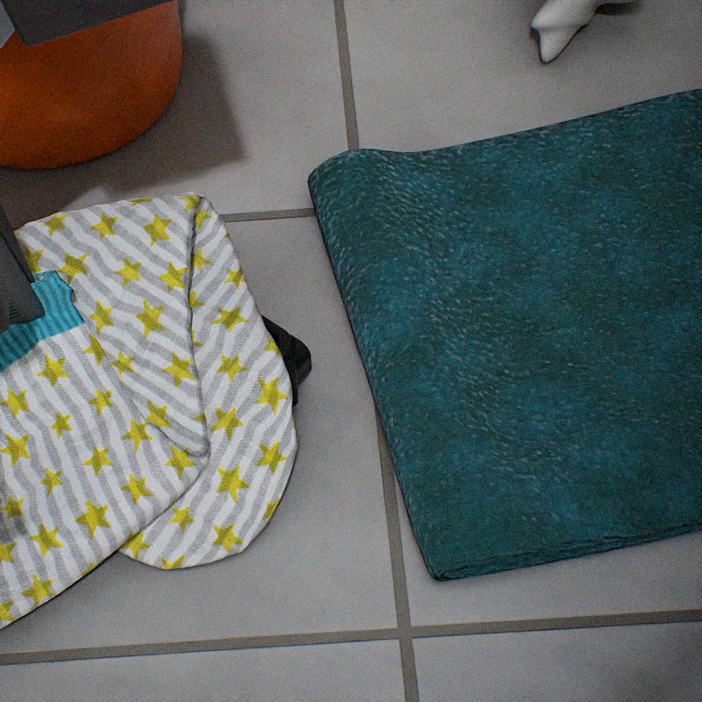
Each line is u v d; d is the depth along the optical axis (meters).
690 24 0.687
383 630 0.552
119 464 0.558
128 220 0.580
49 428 0.566
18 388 0.568
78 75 0.631
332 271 0.630
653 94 0.668
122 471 0.557
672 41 0.682
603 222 0.628
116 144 0.663
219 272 0.589
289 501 0.579
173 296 0.568
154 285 0.570
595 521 0.563
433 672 0.544
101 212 0.586
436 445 0.574
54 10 0.432
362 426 0.594
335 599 0.559
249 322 0.579
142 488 0.554
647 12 0.691
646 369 0.593
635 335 0.601
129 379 0.571
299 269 0.631
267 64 0.687
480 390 0.589
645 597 0.554
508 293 0.614
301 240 0.639
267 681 0.545
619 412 0.585
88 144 0.656
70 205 0.653
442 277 0.614
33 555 0.554
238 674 0.547
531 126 0.663
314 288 0.626
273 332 0.591
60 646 0.555
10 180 0.661
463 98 0.672
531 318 0.607
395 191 0.632
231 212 0.647
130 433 0.561
